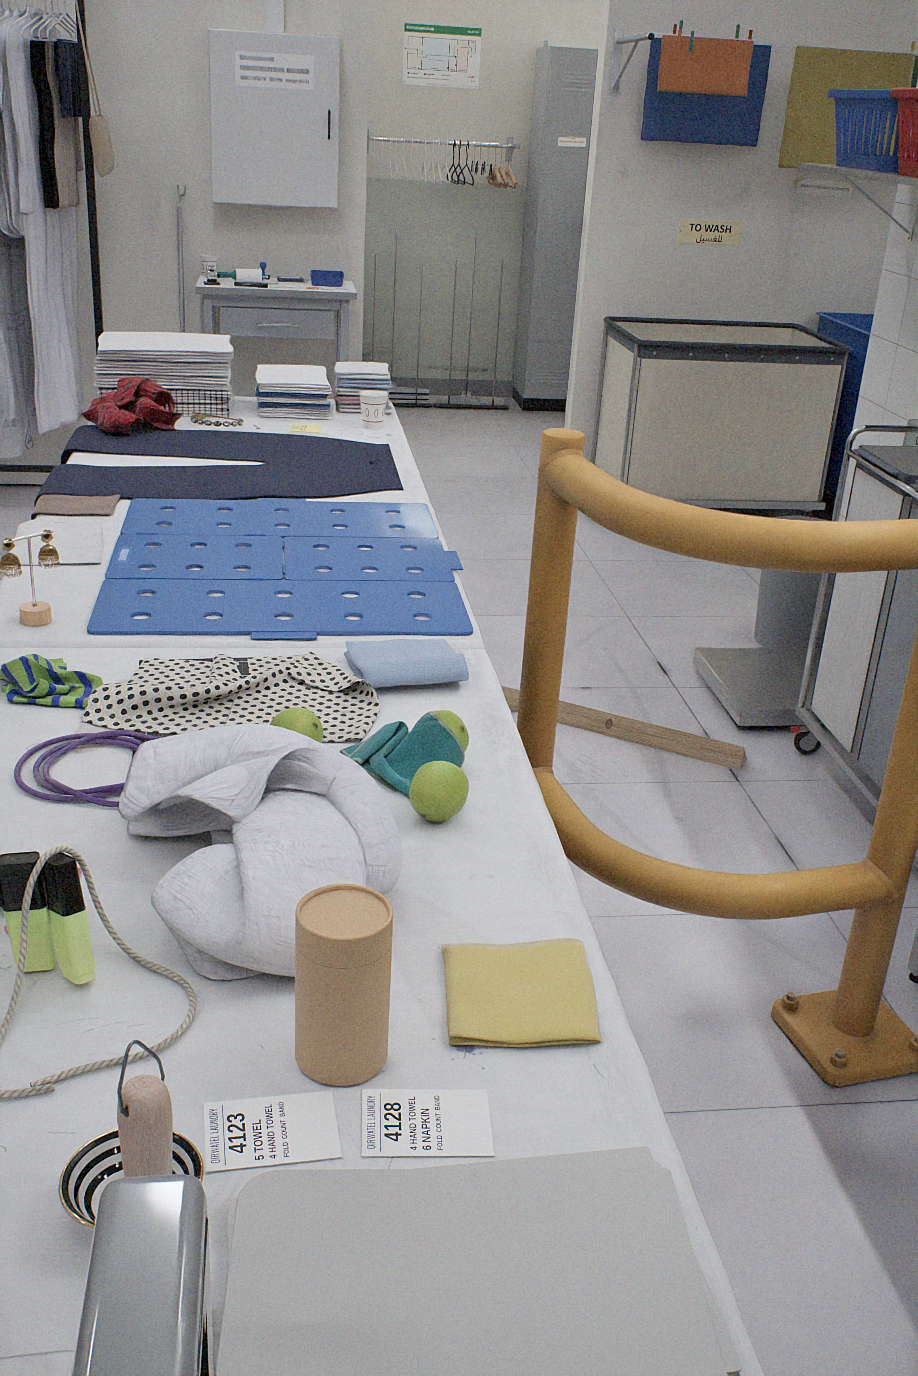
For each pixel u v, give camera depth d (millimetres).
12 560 1885
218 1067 1089
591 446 5854
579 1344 848
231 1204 941
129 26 4916
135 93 5014
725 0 5145
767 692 3771
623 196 5412
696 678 4037
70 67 4636
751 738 3667
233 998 1173
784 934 2790
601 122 5278
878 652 3196
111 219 5194
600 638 4299
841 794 3390
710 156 5389
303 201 5141
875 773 3171
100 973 1195
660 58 4905
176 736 1400
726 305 5662
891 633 3083
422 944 1265
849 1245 2024
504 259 7438
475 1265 901
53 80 4569
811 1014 2492
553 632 2445
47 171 4704
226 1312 855
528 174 7212
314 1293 872
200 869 1223
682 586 4821
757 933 2788
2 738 1610
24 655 1843
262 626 1974
